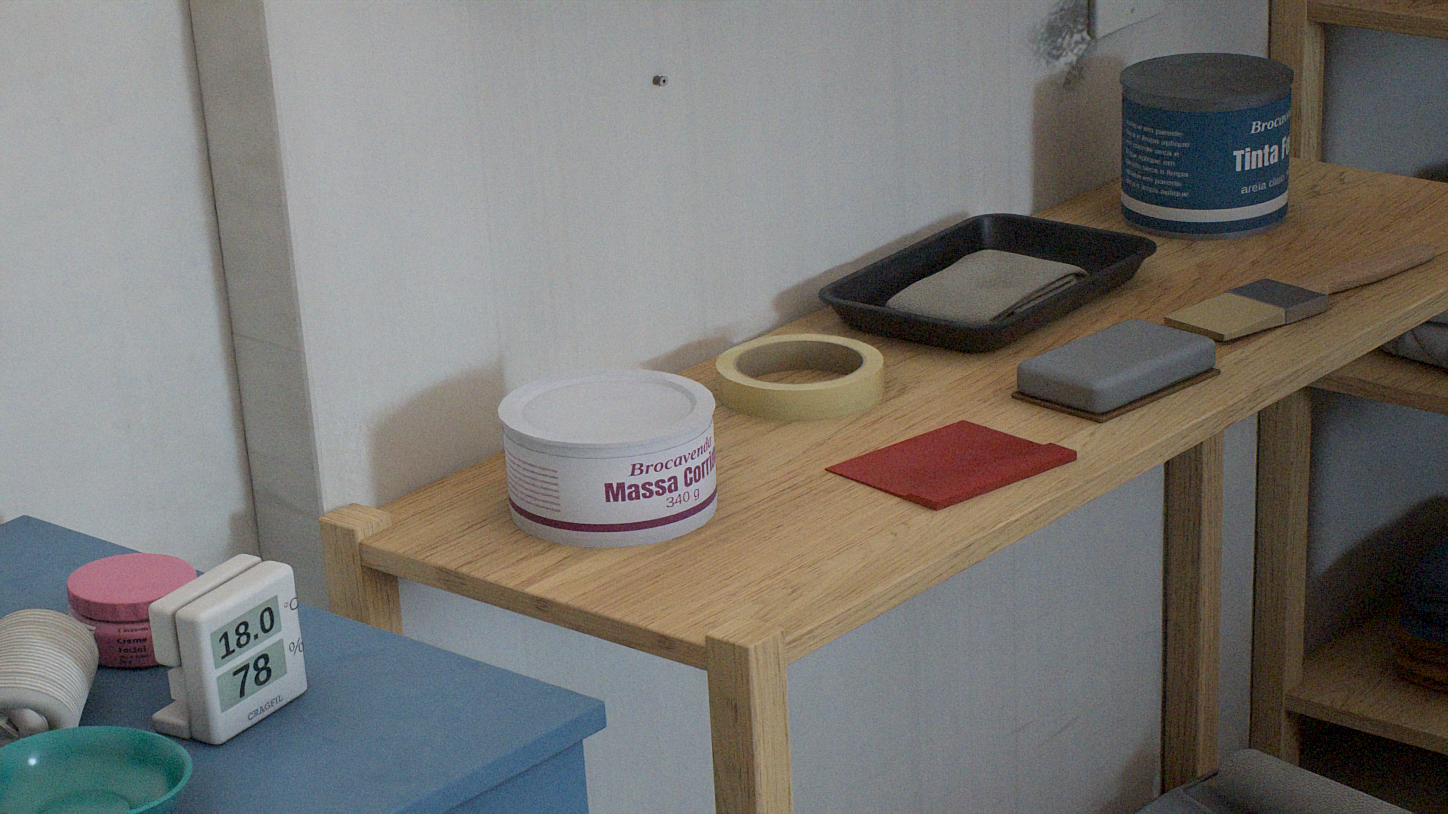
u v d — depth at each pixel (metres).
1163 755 2.882
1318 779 2.713
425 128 2.047
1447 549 3.050
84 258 1.972
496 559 2.018
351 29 1.980
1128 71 2.444
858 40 2.313
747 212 2.283
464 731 1.685
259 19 1.935
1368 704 3.030
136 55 1.956
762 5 2.232
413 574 2.036
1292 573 3.008
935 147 2.409
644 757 2.377
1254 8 2.763
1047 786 2.765
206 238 2.034
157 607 1.667
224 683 1.677
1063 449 2.090
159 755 1.643
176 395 2.054
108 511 2.043
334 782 1.647
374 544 2.051
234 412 2.092
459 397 2.137
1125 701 2.812
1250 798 2.737
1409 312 2.281
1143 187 2.433
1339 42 2.870
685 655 1.907
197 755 1.683
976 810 2.700
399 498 2.111
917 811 2.641
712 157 2.241
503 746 1.668
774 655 1.886
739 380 2.191
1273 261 2.378
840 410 2.179
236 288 2.048
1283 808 2.713
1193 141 2.392
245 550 2.134
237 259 2.036
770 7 2.239
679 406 2.037
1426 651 3.037
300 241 2.001
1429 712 3.008
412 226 2.063
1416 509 3.208
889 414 2.177
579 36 2.118
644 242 2.218
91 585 1.780
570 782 1.716
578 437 1.997
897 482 2.072
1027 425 2.144
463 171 2.080
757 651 1.874
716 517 2.050
